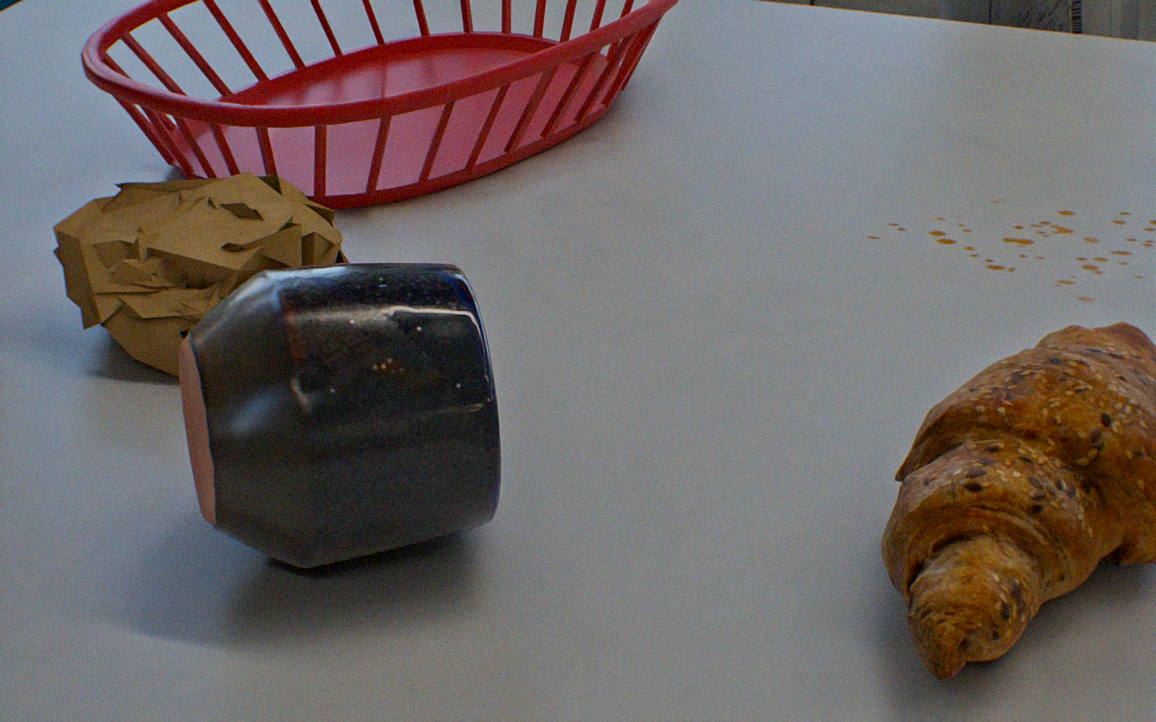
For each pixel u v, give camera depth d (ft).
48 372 2.473
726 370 2.451
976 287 2.613
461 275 2.086
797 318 2.553
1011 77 3.176
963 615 1.898
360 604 2.076
